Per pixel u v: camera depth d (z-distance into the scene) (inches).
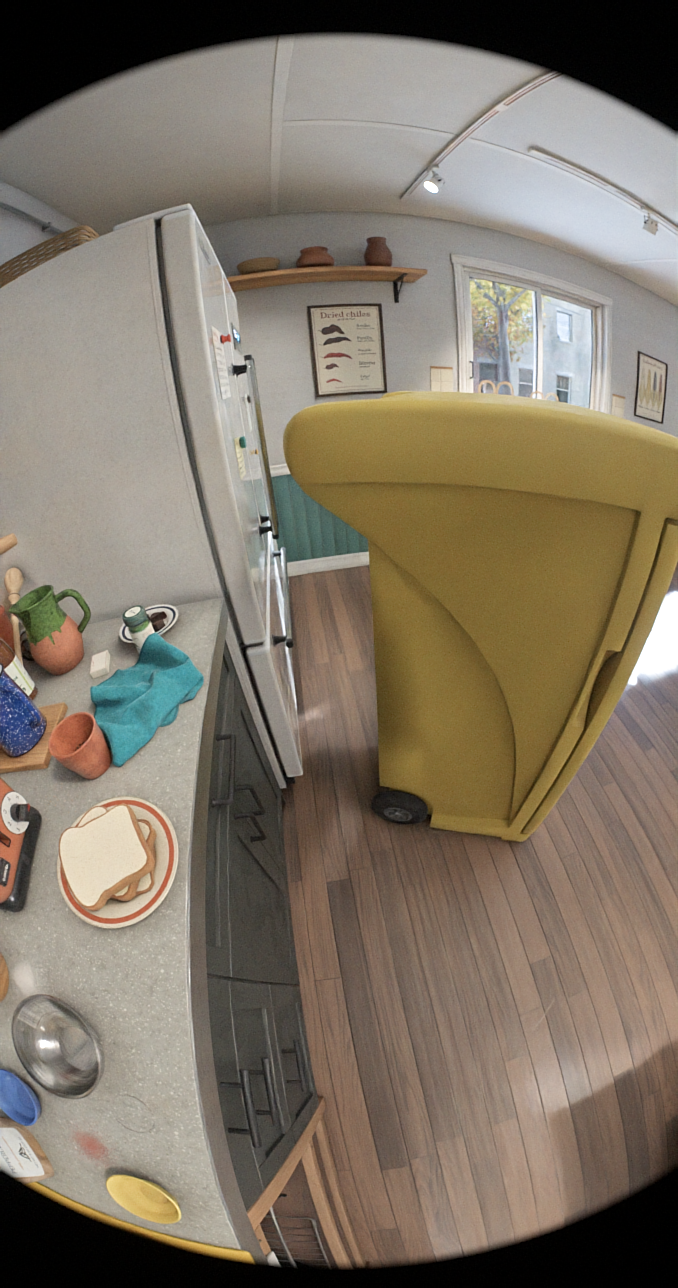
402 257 57.02
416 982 32.97
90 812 14.99
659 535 17.47
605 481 17.08
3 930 10.14
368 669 76.73
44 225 16.83
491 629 26.95
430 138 16.44
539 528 21.05
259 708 44.58
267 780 44.97
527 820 41.12
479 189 31.16
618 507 18.14
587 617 23.53
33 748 18.92
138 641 24.15
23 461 21.82
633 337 67.41
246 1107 7.77
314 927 39.83
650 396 80.73
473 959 34.18
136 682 24.06
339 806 53.85
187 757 19.13
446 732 36.77
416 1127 16.77
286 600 50.51
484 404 17.34
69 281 13.51
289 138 17.33
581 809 47.56
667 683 63.86
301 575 110.26
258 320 65.22
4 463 21.27
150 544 29.37
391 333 71.06
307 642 85.19
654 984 23.45
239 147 17.93
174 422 23.51
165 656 24.25
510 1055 22.80
